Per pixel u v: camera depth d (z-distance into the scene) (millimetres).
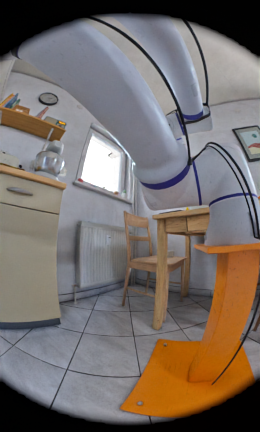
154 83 905
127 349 382
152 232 1502
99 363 265
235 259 207
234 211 209
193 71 103
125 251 1352
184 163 235
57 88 788
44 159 557
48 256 523
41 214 521
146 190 351
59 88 810
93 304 872
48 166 580
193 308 749
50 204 563
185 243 1122
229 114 867
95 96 111
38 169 564
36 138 748
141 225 1243
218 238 227
